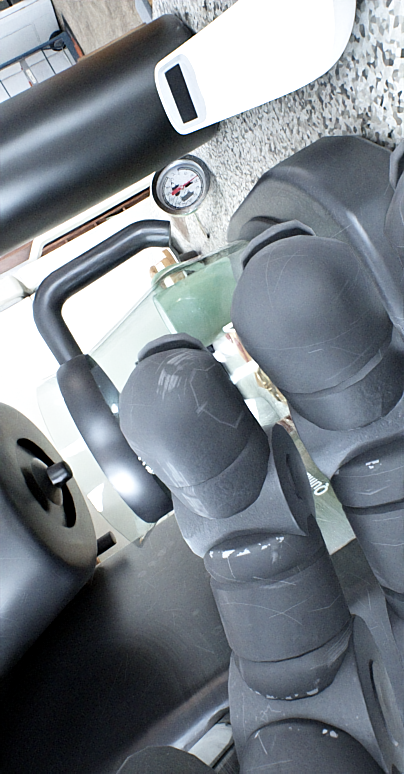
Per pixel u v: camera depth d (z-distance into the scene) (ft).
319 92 0.707
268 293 0.223
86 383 0.718
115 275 3.688
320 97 0.711
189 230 1.874
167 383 0.245
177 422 0.241
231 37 0.663
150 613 0.823
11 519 0.650
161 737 0.584
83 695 0.727
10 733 0.760
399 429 0.264
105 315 3.683
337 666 0.277
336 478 0.292
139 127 0.969
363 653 0.295
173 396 0.242
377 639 0.604
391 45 0.558
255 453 0.274
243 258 0.265
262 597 0.279
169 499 0.759
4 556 0.642
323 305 0.215
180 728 0.583
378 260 0.574
